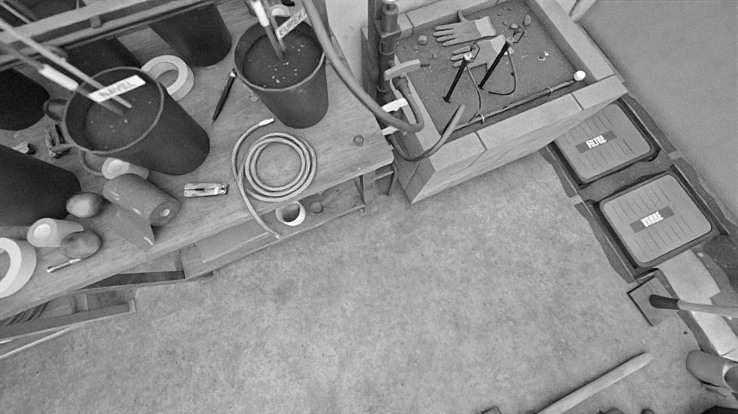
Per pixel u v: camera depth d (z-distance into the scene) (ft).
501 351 3.677
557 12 3.183
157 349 3.724
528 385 3.567
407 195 4.215
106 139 1.447
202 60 2.069
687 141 4.326
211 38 1.952
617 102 4.648
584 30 5.025
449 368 3.628
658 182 4.262
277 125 1.996
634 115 4.644
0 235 1.796
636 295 3.796
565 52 3.143
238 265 4.016
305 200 3.598
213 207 1.834
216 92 2.078
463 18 3.253
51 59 1.245
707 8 3.595
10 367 3.682
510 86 3.054
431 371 3.621
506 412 3.488
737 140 3.805
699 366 3.476
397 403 3.526
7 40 1.220
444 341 3.716
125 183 1.669
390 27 1.689
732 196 4.079
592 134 4.496
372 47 2.018
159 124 1.423
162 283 3.051
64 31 1.266
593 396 3.526
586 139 4.472
